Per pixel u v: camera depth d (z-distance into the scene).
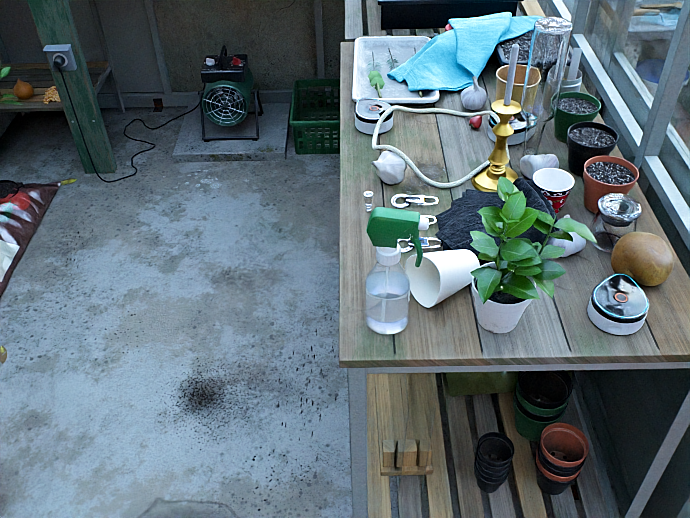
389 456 1.398
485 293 0.891
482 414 1.538
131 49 2.991
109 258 2.362
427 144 1.382
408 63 1.600
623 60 1.588
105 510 1.669
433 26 1.789
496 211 0.920
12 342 2.085
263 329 2.097
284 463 1.752
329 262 2.316
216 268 2.309
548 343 0.984
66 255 2.379
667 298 1.045
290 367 1.984
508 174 1.270
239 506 1.667
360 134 1.417
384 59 1.664
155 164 2.786
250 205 2.564
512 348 0.979
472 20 1.645
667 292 1.054
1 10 2.873
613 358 0.967
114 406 1.898
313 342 2.053
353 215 1.217
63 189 2.673
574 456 1.352
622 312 0.973
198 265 2.323
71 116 2.573
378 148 1.293
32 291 2.249
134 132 2.975
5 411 1.895
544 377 1.462
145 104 3.128
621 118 1.439
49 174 2.753
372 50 1.703
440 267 0.996
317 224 2.470
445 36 1.577
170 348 2.050
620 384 1.645
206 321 2.128
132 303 2.196
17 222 2.414
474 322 1.018
